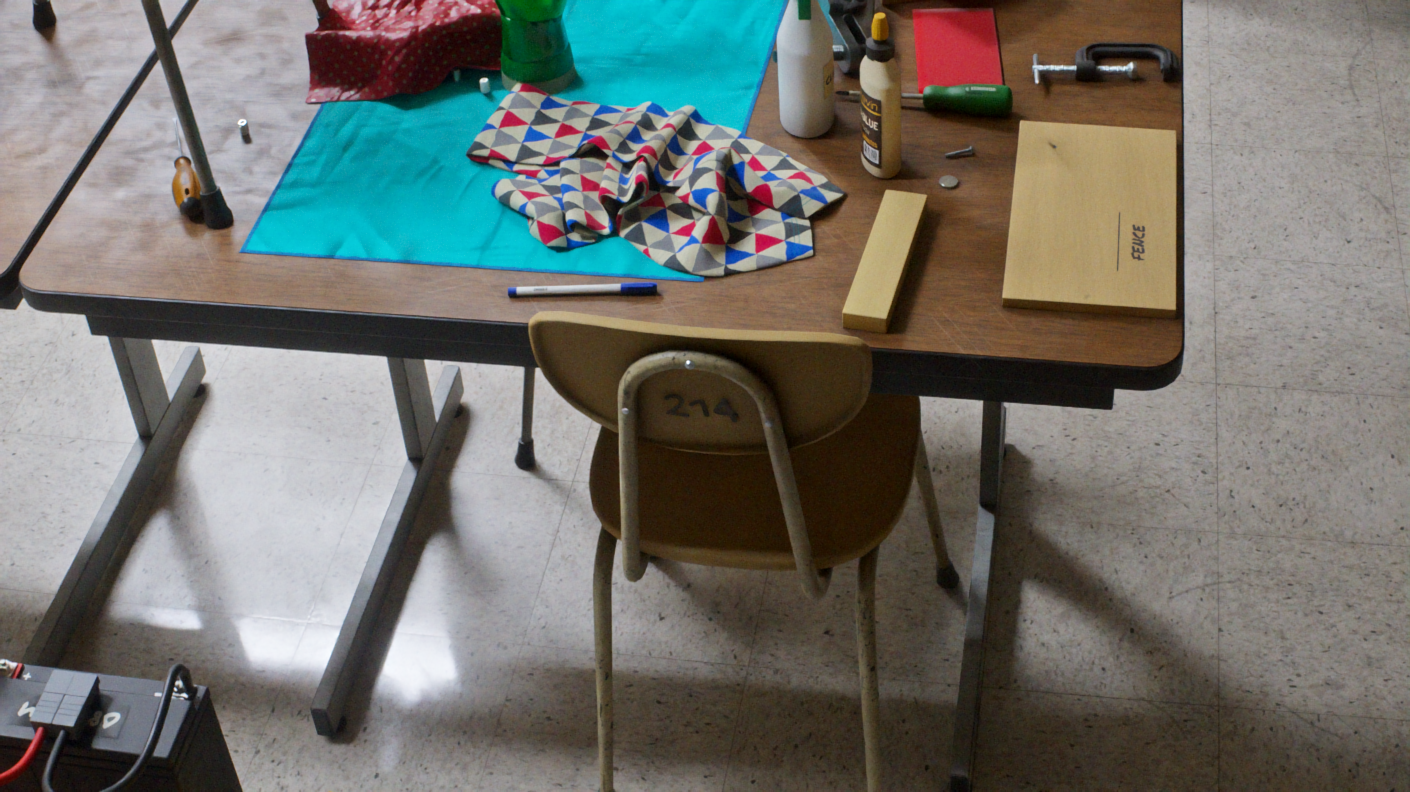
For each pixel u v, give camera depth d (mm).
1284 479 2870
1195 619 2683
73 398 3080
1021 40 2354
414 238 2111
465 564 2798
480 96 2303
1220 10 3792
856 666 2644
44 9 2445
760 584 2755
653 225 2099
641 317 2005
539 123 2240
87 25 2462
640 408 2007
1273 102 3563
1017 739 2546
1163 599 2711
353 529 2854
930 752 2536
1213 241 3275
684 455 2328
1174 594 2717
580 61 2349
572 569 2786
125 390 2860
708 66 2332
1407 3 3800
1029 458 2919
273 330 2102
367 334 2042
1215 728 2547
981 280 2031
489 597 2752
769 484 2290
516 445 2972
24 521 2883
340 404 3050
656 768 2531
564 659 2667
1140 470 2893
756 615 2714
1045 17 2390
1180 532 2801
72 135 2282
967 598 2725
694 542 2222
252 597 2763
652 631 2699
